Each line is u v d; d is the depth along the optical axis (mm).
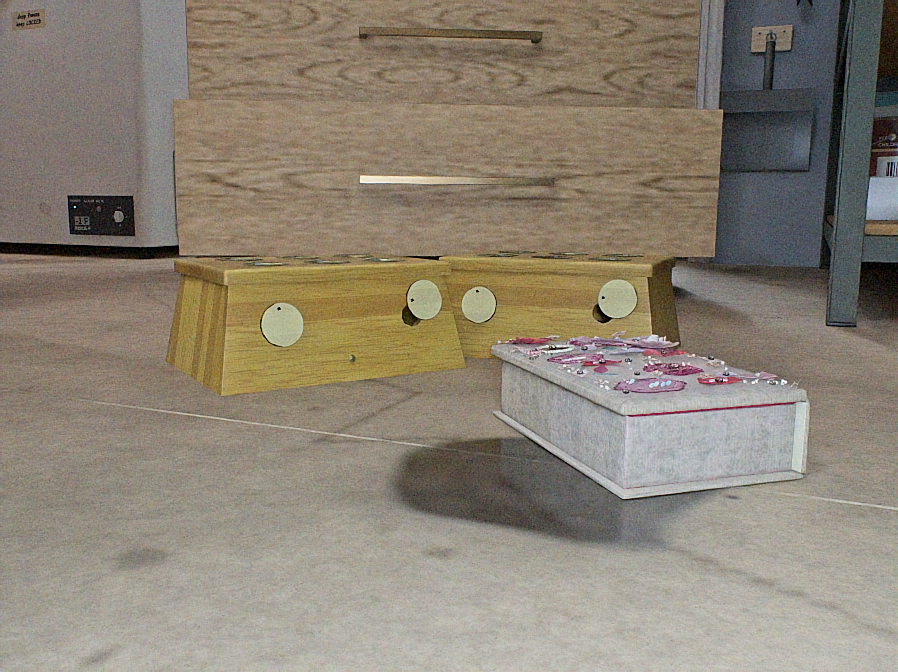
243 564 384
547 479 504
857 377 814
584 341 638
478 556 395
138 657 305
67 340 987
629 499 471
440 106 1350
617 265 839
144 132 2260
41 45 2340
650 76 1498
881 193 1258
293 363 748
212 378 735
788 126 2233
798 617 339
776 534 424
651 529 428
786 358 912
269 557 392
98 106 2291
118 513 445
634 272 833
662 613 341
